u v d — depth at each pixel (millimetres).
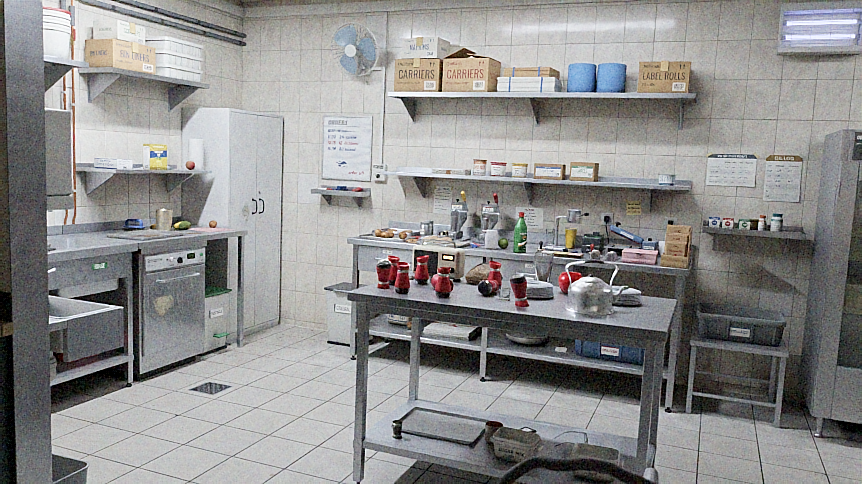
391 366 4995
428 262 3387
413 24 5386
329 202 5791
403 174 5240
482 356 4715
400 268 2970
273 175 5806
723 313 4574
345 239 5789
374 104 5575
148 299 4367
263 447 3515
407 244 4807
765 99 4512
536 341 4754
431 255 3375
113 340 2560
